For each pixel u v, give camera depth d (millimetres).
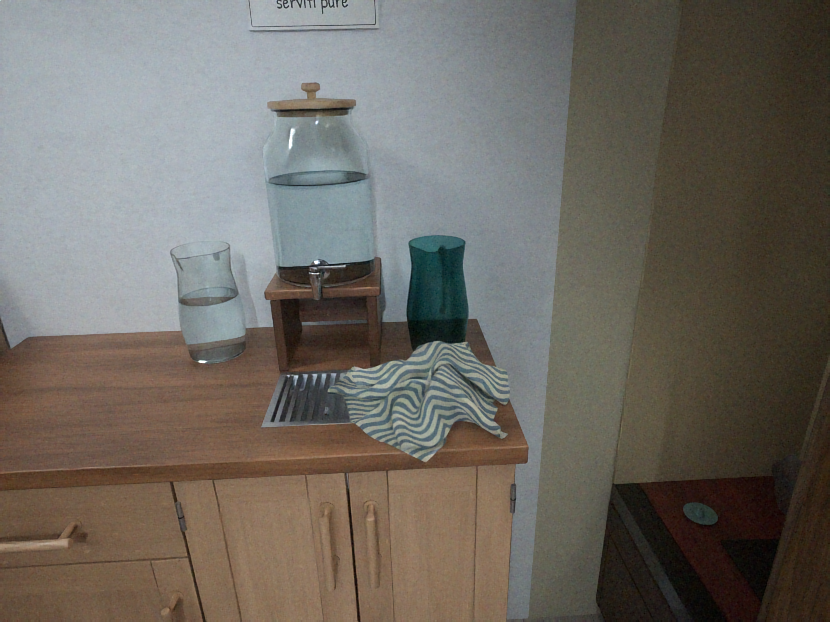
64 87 950
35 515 763
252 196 1037
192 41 934
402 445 728
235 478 734
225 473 729
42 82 945
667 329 1174
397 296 1128
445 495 794
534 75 982
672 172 1047
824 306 1173
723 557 1115
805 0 947
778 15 953
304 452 736
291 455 731
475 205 1066
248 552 815
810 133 1033
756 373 1228
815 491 683
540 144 1028
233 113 980
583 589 1474
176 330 1131
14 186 1008
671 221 1084
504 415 808
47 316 1105
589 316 1168
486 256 1106
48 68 938
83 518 769
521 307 1152
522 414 1253
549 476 1324
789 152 1045
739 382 1235
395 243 1086
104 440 772
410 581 854
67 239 1049
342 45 948
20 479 716
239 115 982
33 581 808
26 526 770
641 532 1185
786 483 1205
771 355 1212
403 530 814
